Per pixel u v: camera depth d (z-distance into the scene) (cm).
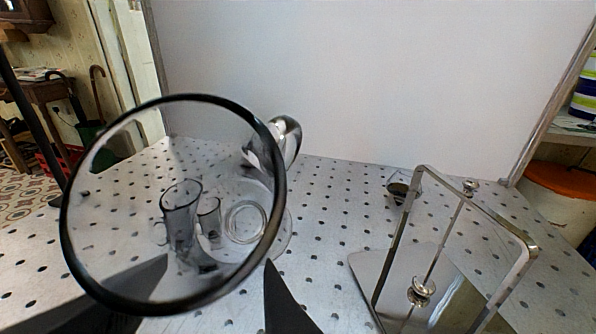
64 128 206.7
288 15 68.0
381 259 47.0
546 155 129.5
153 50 80.5
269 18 69.5
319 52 70.5
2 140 189.4
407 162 79.7
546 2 54.7
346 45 68.1
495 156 72.4
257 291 41.3
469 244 52.5
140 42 181.0
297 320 7.1
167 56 82.2
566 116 99.6
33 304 38.8
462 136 72.0
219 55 77.9
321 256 48.2
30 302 38.4
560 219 104.0
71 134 208.1
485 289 43.3
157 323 36.3
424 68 66.2
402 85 69.4
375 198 65.7
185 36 77.6
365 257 47.2
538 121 65.4
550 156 129.3
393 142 77.7
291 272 44.7
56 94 169.4
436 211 61.9
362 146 80.7
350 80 72.1
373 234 54.0
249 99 82.4
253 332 35.7
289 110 80.9
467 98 67.1
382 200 65.0
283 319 7.2
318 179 72.9
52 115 202.9
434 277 44.0
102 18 155.4
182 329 35.7
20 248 47.0
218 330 35.8
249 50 74.9
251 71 77.8
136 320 9.7
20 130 202.5
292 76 75.5
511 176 72.6
